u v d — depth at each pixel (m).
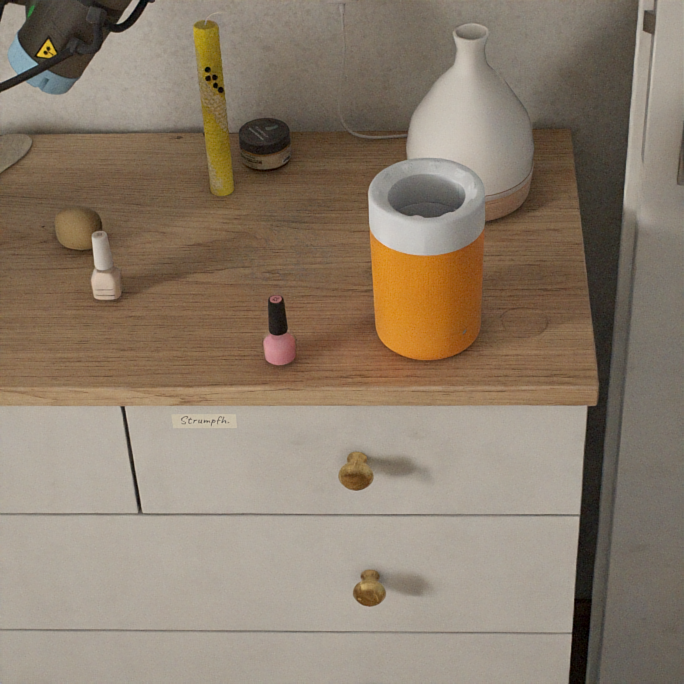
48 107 1.945
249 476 1.682
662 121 1.699
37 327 1.673
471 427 1.627
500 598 1.780
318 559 1.754
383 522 1.715
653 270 1.818
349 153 1.885
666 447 1.982
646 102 1.704
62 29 1.398
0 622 1.841
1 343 1.657
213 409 1.627
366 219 1.788
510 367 1.596
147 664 1.875
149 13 1.861
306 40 1.874
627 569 2.117
